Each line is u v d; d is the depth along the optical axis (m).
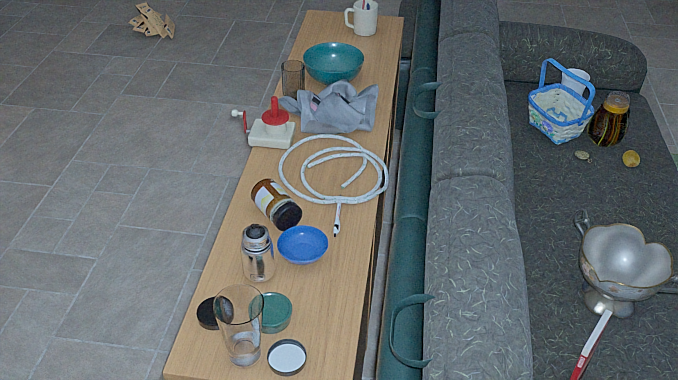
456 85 1.413
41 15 3.595
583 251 1.506
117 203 2.440
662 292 1.624
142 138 2.751
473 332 0.909
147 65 3.205
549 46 2.212
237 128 2.814
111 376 1.880
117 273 2.178
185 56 3.277
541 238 1.762
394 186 2.535
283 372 1.166
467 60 1.482
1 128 2.791
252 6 3.717
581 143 2.093
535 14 3.685
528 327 0.959
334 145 1.704
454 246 1.044
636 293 1.441
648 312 1.577
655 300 1.606
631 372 1.452
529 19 3.637
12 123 2.820
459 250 1.034
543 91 2.128
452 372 0.869
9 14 3.599
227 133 2.785
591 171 1.986
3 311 2.052
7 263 2.205
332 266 1.381
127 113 2.889
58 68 3.172
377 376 0.993
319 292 1.327
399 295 1.091
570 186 1.931
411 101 1.550
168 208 2.423
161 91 3.028
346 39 2.143
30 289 2.122
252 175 1.607
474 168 1.182
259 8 3.699
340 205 1.517
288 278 1.354
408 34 2.561
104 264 2.207
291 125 1.718
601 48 2.202
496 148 1.237
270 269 1.326
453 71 1.462
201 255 2.245
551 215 1.831
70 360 1.919
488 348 0.886
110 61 3.231
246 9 3.687
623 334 1.528
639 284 1.555
